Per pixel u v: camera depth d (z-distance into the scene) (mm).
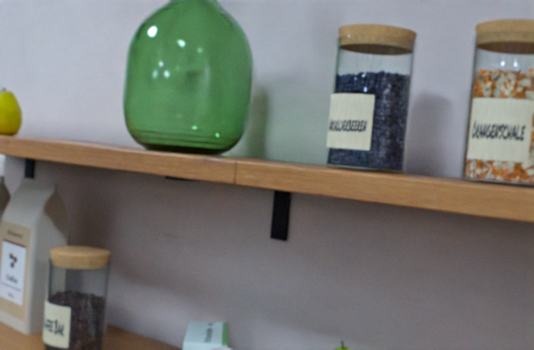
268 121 1168
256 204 1179
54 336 1126
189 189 1269
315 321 1105
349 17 1081
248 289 1185
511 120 733
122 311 1367
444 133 986
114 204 1387
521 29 733
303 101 1128
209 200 1241
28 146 1095
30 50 1565
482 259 950
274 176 813
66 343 1122
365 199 743
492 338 938
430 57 1001
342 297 1077
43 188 1304
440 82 991
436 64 995
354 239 1067
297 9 1139
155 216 1319
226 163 856
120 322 1370
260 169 825
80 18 1463
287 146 1144
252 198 1184
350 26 852
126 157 961
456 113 976
